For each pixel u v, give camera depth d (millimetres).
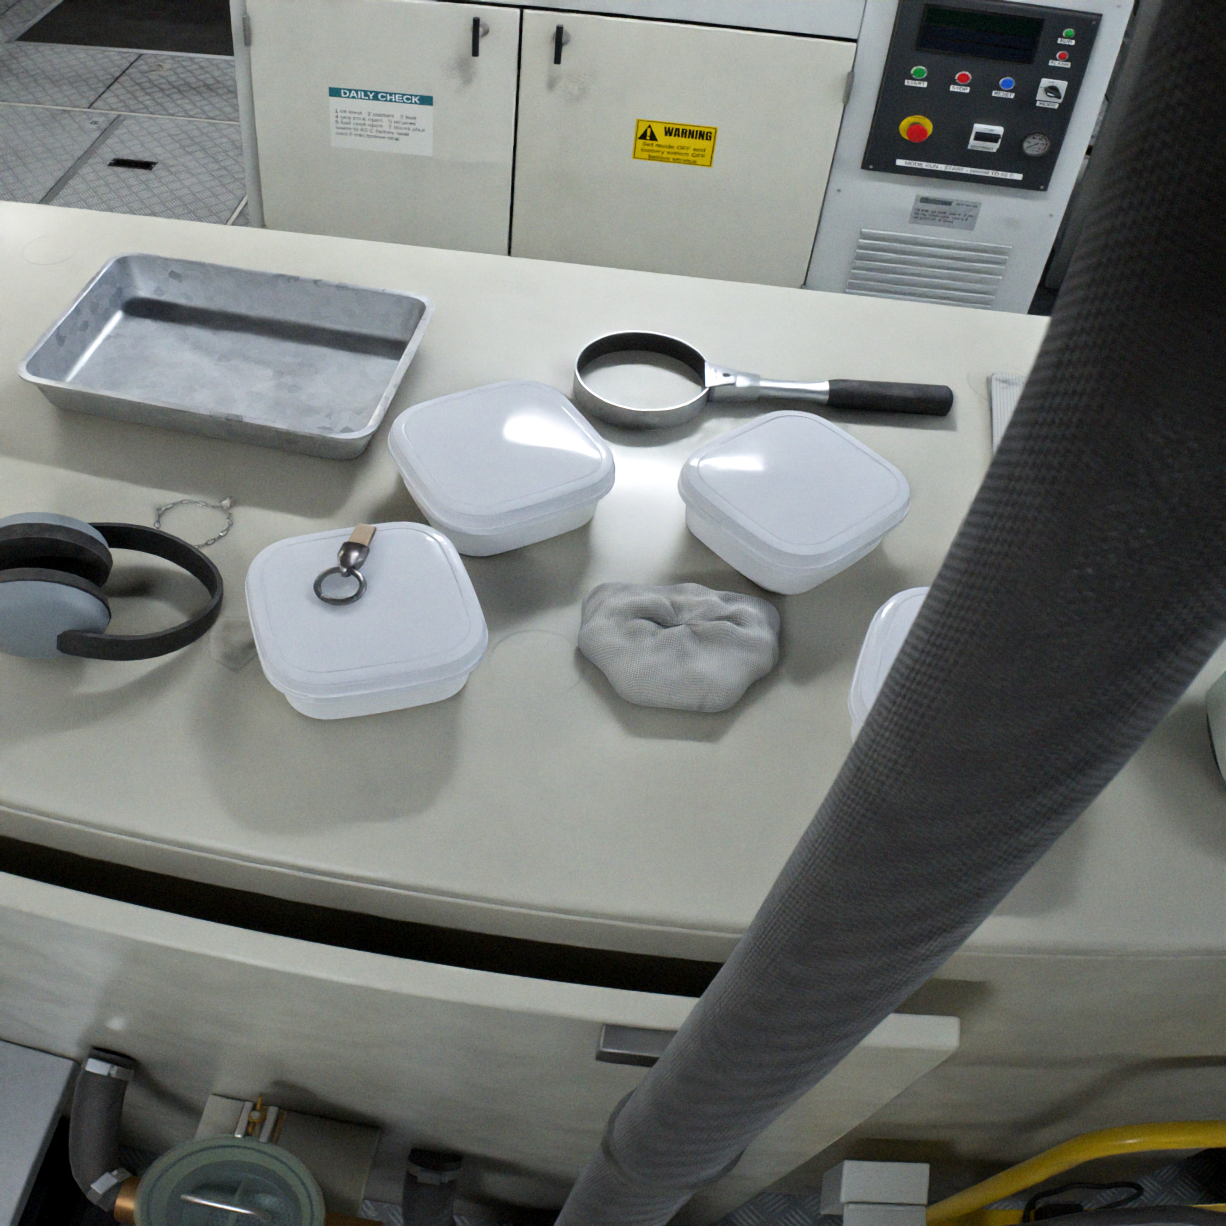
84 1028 923
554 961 786
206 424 1051
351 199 2660
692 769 807
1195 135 190
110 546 940
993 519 265
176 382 1130
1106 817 760
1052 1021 772
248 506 1006
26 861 837
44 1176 1349
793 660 886
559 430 996
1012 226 2442
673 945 739
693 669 842
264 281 1196
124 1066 951
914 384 1117
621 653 861
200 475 1034
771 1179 961
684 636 862
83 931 725
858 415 1116
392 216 2671
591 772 805
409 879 733
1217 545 224
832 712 846
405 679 800
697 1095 498
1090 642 250
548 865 743
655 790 792
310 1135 979
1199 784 777
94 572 892
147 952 728
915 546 981
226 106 3907
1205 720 824
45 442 1059
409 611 838
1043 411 244
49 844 802
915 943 354
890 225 2493
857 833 341
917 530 996
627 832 765
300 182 2654
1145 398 215
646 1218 641
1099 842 744
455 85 2445
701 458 974
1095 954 684
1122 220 212
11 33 4364
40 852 817
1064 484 239
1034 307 3121
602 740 827
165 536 931
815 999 395
